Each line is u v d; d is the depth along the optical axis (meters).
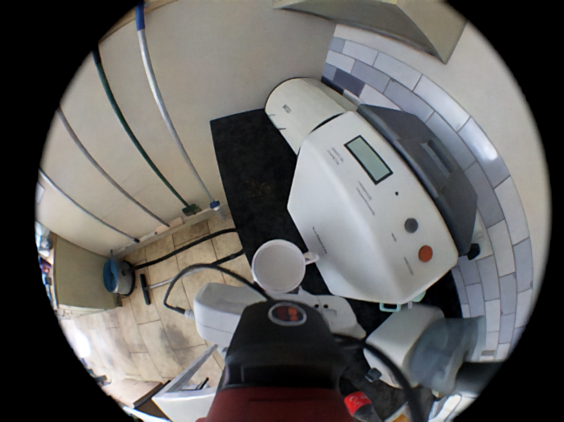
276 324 0.064
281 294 0.182
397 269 0.133
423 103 0.278
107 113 0.189
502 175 0.118
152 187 0.672
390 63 0.285
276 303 0.086
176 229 1.149
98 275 0.515
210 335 0.107
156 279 0.944
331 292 0.322
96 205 0.398
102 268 0.606
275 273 0.223
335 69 0.502
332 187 0.184
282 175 0.482
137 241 0.829
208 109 0.525
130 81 0.181
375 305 0.342
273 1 0.170
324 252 0.281
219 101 0.520
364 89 0.447
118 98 0.190
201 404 0.136
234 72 0.430
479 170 0.192
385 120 0.168
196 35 0.204
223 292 0.156
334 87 0.574
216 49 0.300
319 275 0.364
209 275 1.081
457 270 0.316
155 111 0.369
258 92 0.572
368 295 0.182
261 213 0.415
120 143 0.339
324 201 0.215
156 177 0.642
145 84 0.243
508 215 0.113
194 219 1.185
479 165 0.189
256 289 0.099
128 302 0.734
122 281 0.661
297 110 0.469
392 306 0.343
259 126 0.585
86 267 0.382
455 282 0.322
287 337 0.054
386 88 0.365
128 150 0.399
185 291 0.977
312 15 0.258
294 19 0.275
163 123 0.440
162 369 0.528
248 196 0.432
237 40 0.302
